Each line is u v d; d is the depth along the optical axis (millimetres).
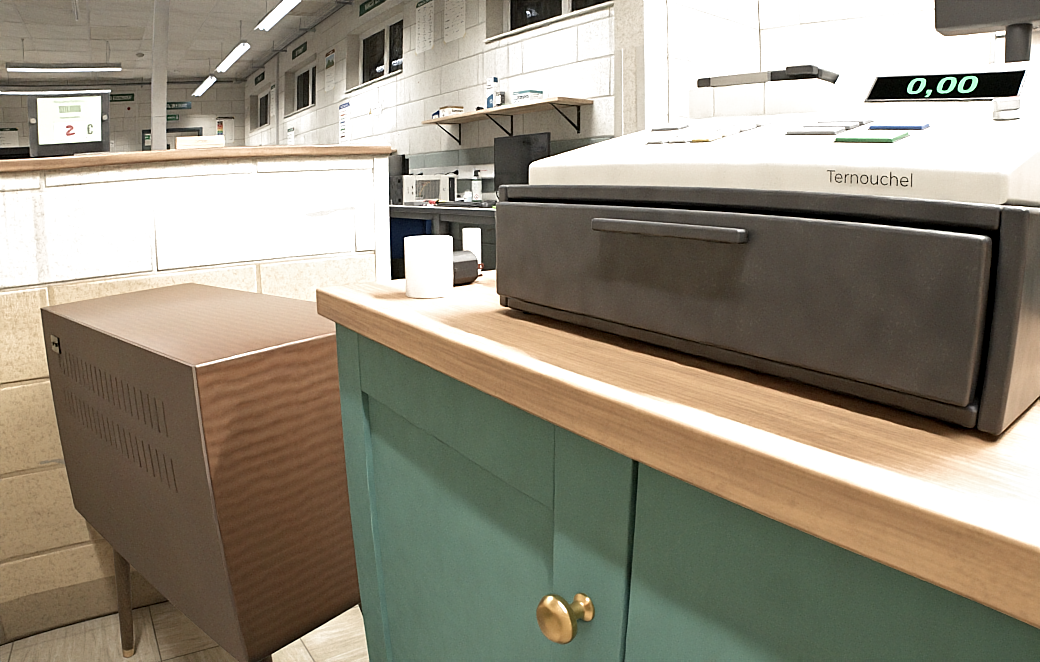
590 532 406
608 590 397
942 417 280
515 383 417
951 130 362
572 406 373
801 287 326
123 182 1315
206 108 9461
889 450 262
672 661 355
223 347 802
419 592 665
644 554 367
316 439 882
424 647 679
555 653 455
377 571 743
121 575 1216
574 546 421
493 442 488
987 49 1794
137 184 1336
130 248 1347
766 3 2466
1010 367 251
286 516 847
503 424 474
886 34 2074
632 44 2200
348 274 1683
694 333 389
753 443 278
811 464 254
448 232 4739
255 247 1528
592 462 397
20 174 1170
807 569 277
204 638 1370
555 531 437
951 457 250
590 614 411
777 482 265
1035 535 183
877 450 263
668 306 404
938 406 281
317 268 1630
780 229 332
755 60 2528
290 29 6943
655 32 2177
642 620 374
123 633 1247
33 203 1197
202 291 1265
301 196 1576
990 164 266
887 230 282
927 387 273
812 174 346
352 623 1489
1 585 1248
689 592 341
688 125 586
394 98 5303
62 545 1322
